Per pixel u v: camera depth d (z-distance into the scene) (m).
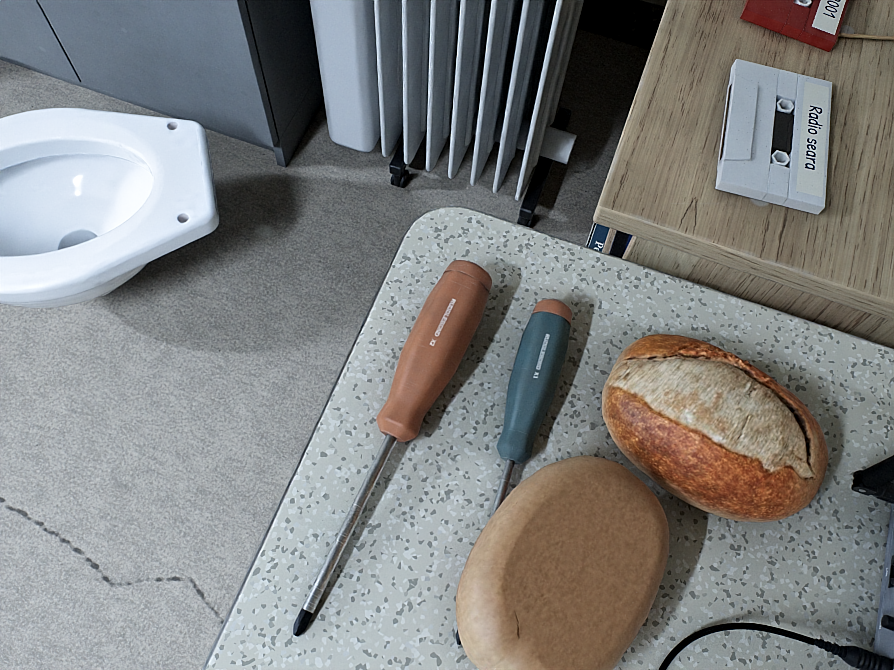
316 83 1.440
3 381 1.245
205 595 1.125
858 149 0.498
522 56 1.059
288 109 1.357
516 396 0.398
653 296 0.447
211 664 0.358
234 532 1.163
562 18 0.997
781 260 0.461
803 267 0.460
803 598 0.381
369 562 0.380
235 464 1.206
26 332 1.281
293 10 1.244
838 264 0.462
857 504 0.402
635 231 0.481
